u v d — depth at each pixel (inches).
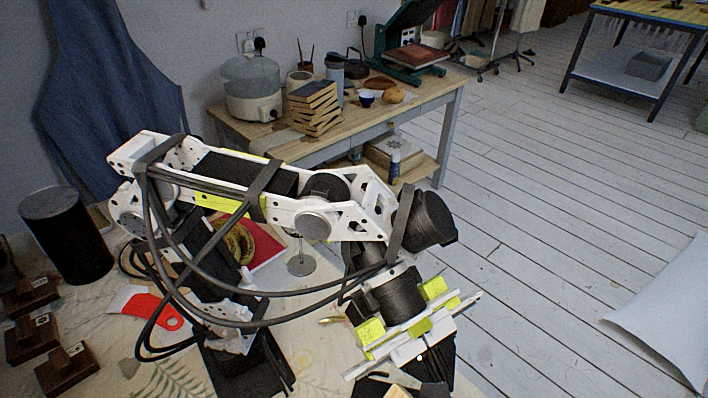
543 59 191.48
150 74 58.12
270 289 33.51
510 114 141.36
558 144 125.58
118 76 55.08
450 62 182.16
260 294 14.41
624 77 150.32
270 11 69.25
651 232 93.81
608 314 72.09
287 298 32.90
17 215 56.37
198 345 28.76
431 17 171.89
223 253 22.85
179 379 27.18
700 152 125.61
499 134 129.13
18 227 57.20
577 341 69.73
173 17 58.55
